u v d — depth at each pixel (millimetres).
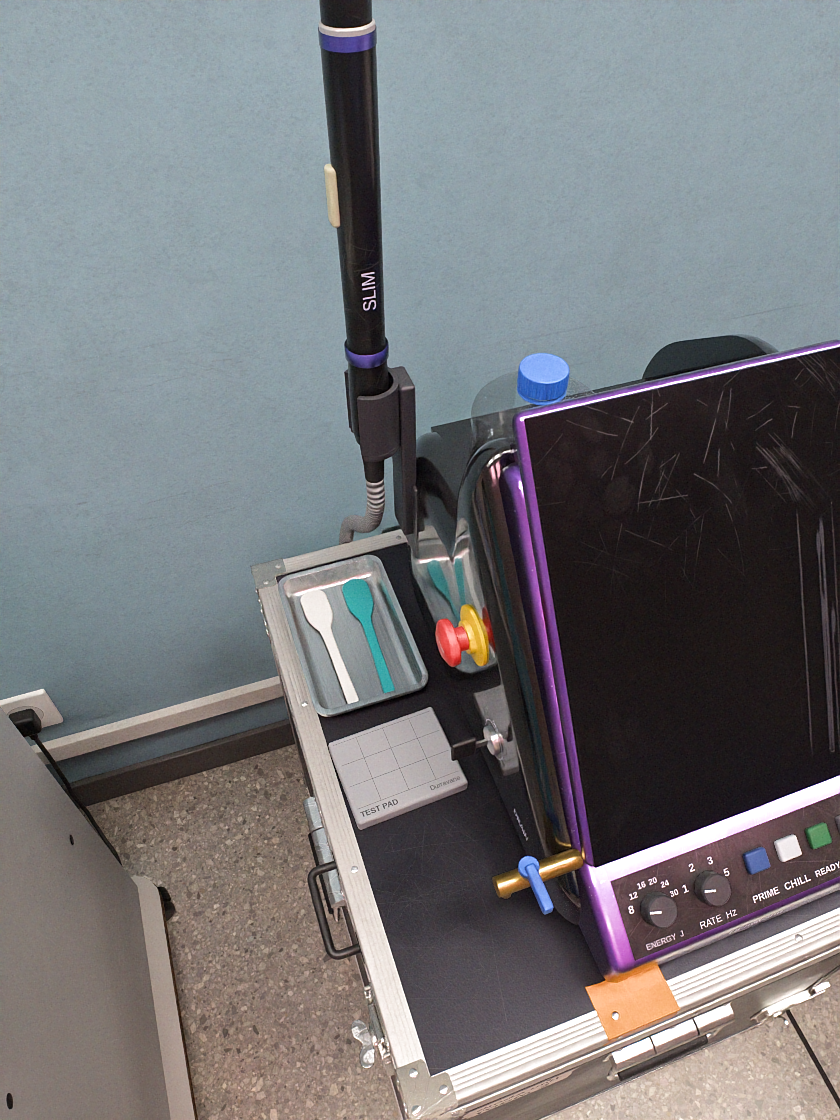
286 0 656
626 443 551
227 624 1202
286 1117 1117
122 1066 905
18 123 656
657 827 629
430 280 895
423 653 890
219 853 1359
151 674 1227
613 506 559
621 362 1082
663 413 554
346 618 919
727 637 608
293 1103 1128
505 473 578
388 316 911
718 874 638
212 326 848
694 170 903
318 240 819
